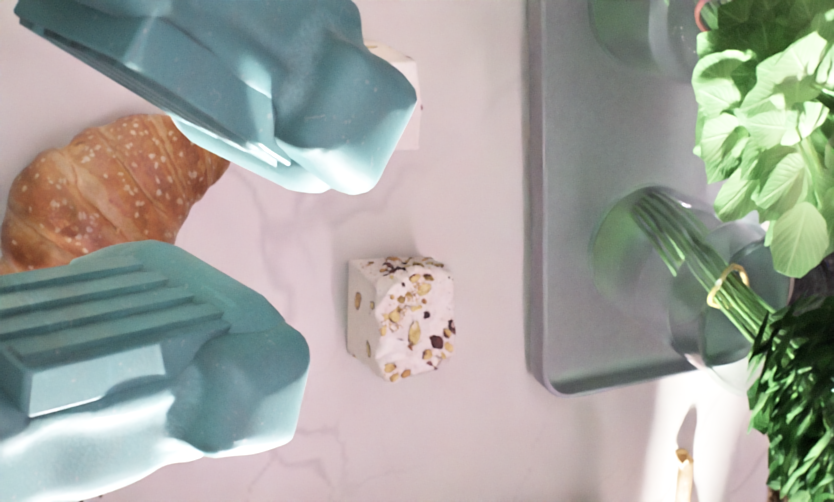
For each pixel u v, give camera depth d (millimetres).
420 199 614
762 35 440
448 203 620
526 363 664
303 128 125
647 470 716
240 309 135
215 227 581
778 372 524
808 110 417
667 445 716
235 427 131
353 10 133
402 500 661
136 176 521
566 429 686
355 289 600
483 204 627
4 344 114
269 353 132
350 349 616
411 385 643
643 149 648
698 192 668
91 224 505
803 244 449
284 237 595
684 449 718
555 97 621
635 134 644
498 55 607
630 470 711
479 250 634
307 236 599
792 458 522
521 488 687
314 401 626
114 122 533
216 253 585
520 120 621
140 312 130
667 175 658
